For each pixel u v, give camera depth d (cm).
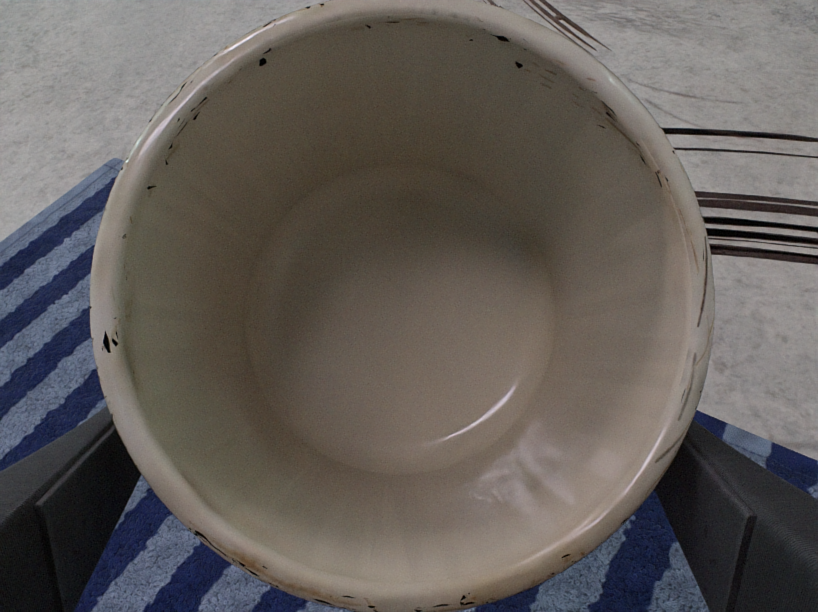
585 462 12.4
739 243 37.0
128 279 11.0
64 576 9.7
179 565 28.8
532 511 12.2
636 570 26.6
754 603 9.1
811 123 42.4
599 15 52.9
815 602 7.8
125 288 10.9
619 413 12.4
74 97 53.9
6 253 42.5
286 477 14.7
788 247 36.4
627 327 13.4
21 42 60.7
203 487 10.9
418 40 11.8
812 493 27.7
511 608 26.3
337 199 20.1
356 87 13.6
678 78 46.7
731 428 29.9
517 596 26.5
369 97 14.3
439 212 20.2
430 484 17.4
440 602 10.3
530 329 20.0
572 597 26.3
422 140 17.2
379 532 13.2
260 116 12.9
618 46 49.9
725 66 47.0
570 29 52.1
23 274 41.1
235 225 16.1
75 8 63.7
